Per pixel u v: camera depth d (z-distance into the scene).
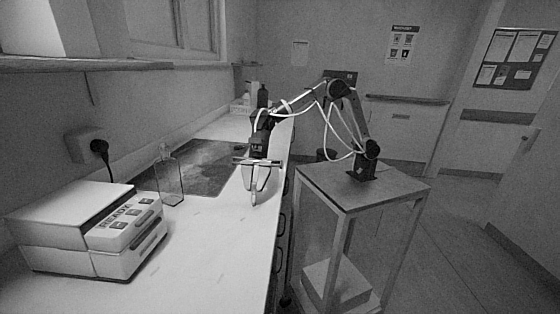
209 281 0.416
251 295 0.396
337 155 3.103
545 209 1.554
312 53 2.631
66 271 0.399
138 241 0.403
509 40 2.391
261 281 0.422
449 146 2.906
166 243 0.494
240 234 0.533
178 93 1.048
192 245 0.493
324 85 0.664
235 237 0.523
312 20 2.500
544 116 1.613
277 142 1.169
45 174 0.520
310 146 3.089
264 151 0.631
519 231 1.710
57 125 0.536
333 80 0.647
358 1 2.393
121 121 0.726
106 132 0.673
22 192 0.480
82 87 0.588
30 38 0.360
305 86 2.784
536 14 2.300
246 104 1.853
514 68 2.486
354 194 0.745
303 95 0.666
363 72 2.658
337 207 0.694
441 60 2.534
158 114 0.913
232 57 1.800
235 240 0.514
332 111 2.873
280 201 0.671
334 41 2.560
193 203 0.635
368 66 2.628
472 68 2.396
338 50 2.592
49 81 0.511
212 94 1.456
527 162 1.697
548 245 1.520
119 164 0.714
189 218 0.575
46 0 0.351
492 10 2.190
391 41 2.505
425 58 2.541
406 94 2.709
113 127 0.696
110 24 0.655
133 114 0.775
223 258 0.466
